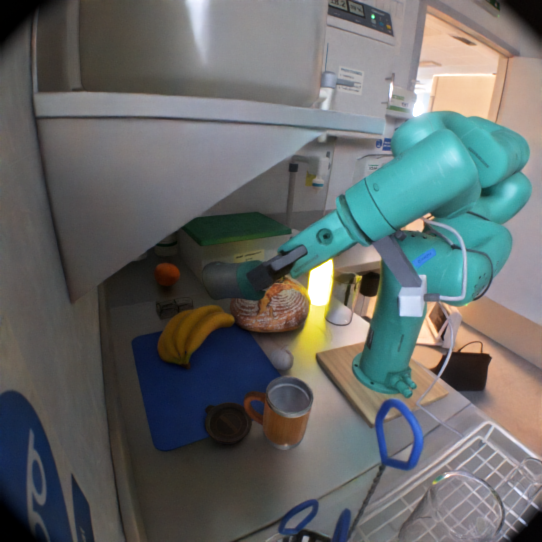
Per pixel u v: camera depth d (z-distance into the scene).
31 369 0.146
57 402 0.182
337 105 1.094
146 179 0.293
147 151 0.283
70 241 0.282
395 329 0.555
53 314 0.221
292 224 1.529
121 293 0.901
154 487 0.420
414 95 1.443
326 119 0.345
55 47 0.322
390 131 1.597
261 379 0.632
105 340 0.558
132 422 0.517
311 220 1.575
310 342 0.758
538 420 1.607
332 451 0.498
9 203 0.151
